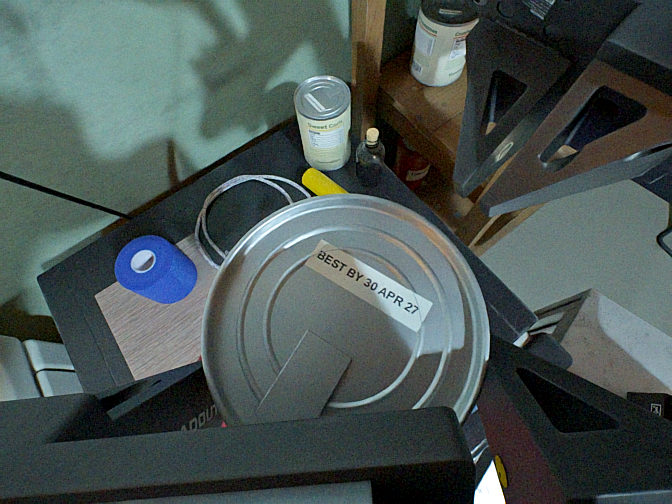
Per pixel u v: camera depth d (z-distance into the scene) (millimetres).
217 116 530
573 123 94
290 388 84
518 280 1311
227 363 89
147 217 509
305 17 495
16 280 528
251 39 469
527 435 65
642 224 1380
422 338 88
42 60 347
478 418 396
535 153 92
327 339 90
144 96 437
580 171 86
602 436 62
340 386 86
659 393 478
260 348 90
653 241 1351
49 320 641
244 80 511
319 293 94
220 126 548
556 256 1342
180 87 458
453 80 636
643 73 73
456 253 91
